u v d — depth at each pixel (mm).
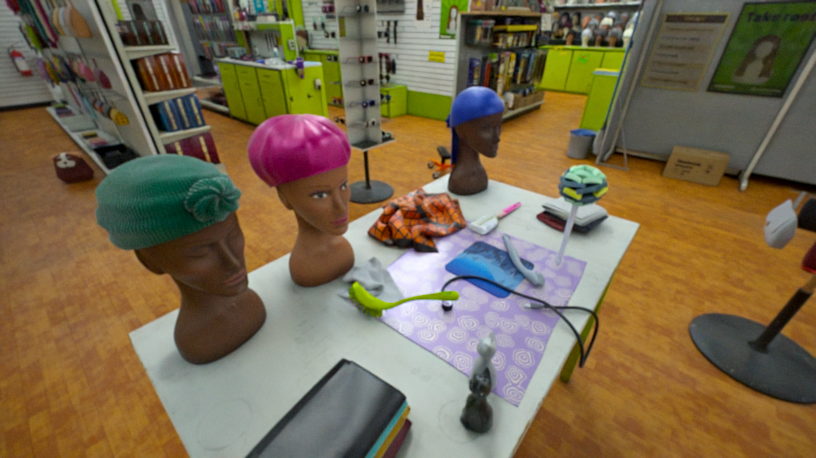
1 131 4855
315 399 437
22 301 1883
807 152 2919
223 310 617
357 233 1005
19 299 1897
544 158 3865
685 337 1663
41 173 3492
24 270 2120
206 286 530
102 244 2369
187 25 8947
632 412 1343
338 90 6017
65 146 4259
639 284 2001
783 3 2686
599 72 3792
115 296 1917
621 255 909
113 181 460
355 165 3680
